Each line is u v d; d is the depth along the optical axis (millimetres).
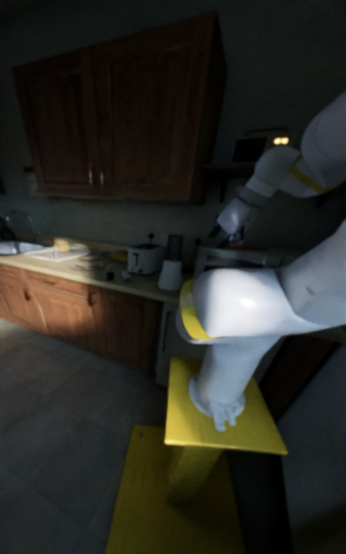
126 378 1302
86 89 859
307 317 167
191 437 338
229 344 324
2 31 1172
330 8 708
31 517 696
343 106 181
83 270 1112
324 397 694
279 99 860
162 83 749
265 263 779
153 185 938
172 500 714
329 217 977
